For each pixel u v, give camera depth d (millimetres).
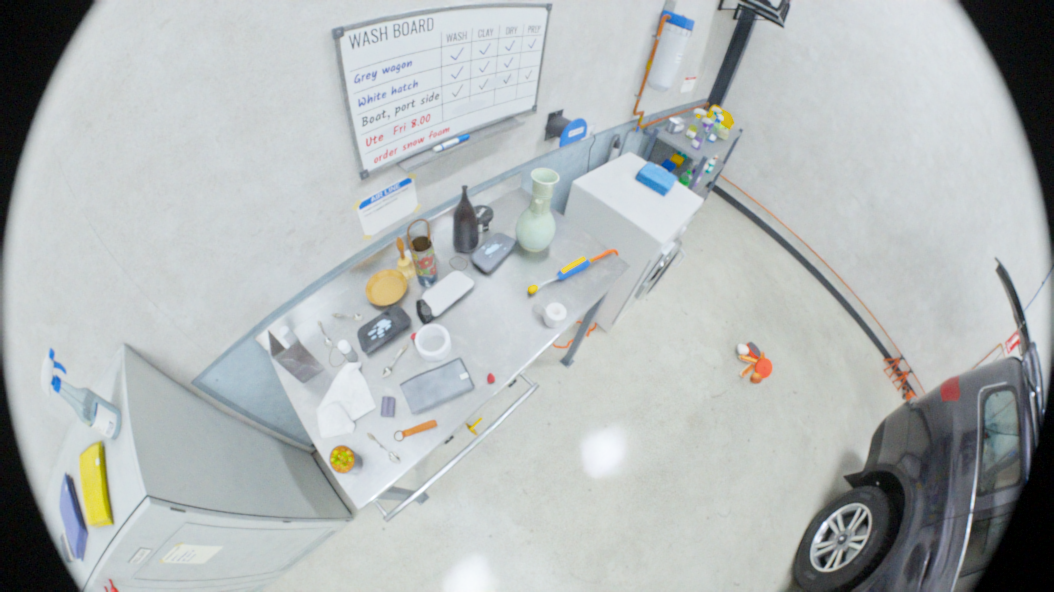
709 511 1509
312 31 422
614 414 1819
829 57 1436
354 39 501
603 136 1673
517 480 1565
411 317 1006
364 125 693
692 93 2216
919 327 1784
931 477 543
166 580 262
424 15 570
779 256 2891
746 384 2003
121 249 304
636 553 1375
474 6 631
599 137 1650
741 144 2744
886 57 917
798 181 2464
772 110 2254
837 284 2613
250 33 317
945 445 543
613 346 2068
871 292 2262
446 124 892
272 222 665
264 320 805
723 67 2294
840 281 2565
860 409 1936
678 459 1688
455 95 835
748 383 2009
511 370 950
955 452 436
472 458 1603
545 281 1113
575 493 1552
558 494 1542
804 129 2104
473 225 1090
